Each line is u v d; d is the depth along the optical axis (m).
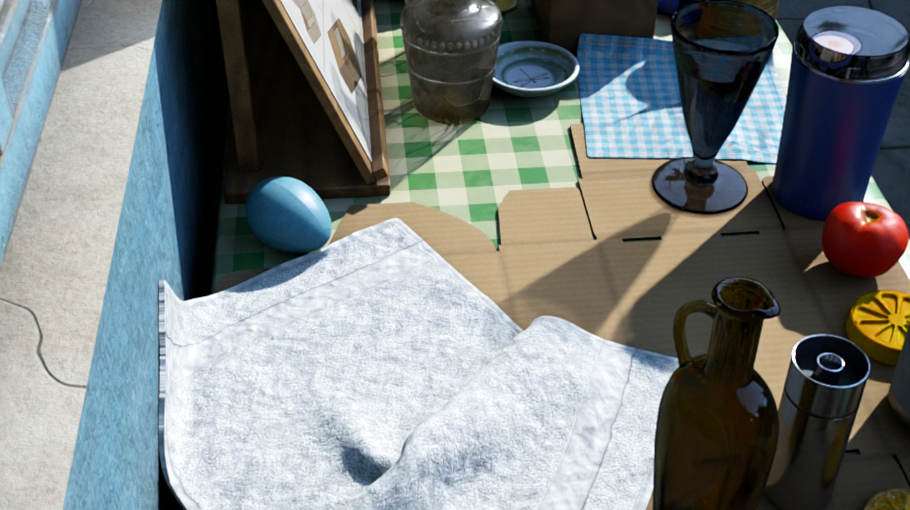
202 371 0.890
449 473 0.799
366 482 0.808
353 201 1.062
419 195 1.069
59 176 0.750
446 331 0.924
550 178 1.089
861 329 0.909
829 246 0.958
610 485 0.809
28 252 0.694
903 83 2.634
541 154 1.118
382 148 1.072
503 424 0.831
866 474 0.822
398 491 0.774
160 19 0.921
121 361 0.711
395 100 1.188
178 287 0.940
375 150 1.073
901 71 0.952
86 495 0.607
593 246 1.010
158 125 0.887
